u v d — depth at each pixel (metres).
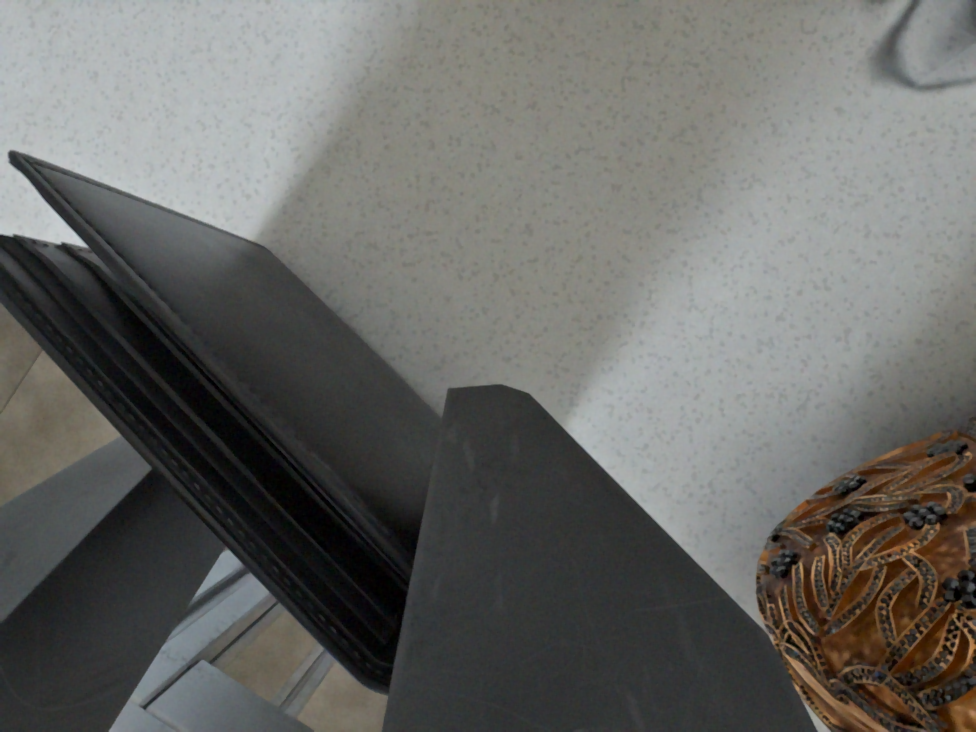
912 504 0.108
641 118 0.159
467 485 0.074
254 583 0.304
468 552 0.063
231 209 0.175
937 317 0.151
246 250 0.145
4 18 0.183
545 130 0.162
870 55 0.151
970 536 0.090
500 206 0.164
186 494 0.086
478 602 0.056
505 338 0.165
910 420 0.152
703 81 0.156
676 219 0.158
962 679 0.075
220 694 0.229
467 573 0.060
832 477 0.155
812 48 0.153
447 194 0.166
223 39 0.173
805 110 0.153
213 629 0.258
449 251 0.167
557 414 0.164
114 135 0.179
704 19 0.156
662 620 0.051
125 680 0.079
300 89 0.171
